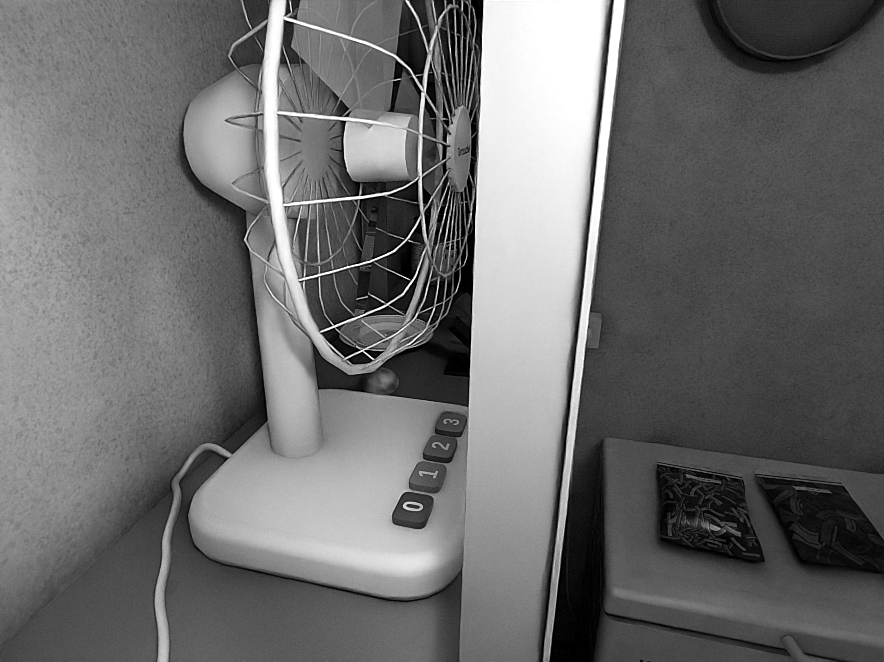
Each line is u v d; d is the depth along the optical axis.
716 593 0.951
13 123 0.304
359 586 0.341
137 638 0.321
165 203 0.422
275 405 0.413
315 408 0.426
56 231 0.336
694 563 1.012
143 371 0.417
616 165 1.252
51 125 0.326
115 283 0.383
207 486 0.392
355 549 0.341
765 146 1.172
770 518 1.126
